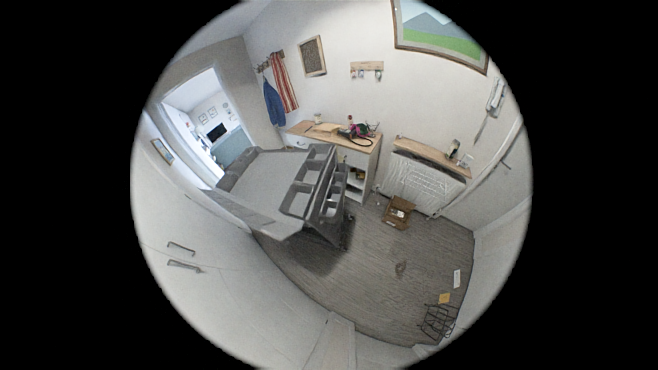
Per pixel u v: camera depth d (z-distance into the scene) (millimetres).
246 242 967
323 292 821
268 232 217
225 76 711
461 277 509
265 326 226
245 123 1289
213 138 3166
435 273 686
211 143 3299
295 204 392
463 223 843
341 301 742
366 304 685
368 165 826
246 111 1225
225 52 488
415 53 289
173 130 475
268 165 568
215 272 319
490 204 461
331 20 299
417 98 494
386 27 237
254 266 702
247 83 1007
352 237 1156
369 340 372
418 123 608
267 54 693
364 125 865
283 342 175
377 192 1455
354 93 729
